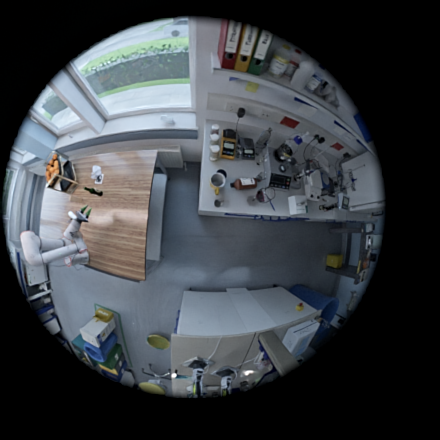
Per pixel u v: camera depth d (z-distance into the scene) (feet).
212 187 2.415
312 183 2.343
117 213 3.190
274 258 5.203
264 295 4.096
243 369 1.847
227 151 2.612
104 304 4.859
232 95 2.044
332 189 2.584
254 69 0.907
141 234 3.113
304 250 5.205
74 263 2.408
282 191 2.623
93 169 3.224
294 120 2.052
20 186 3.787
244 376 1.752
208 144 2.783
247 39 0.524
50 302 4.430
